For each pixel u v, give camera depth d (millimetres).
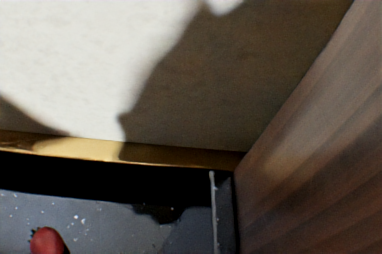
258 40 155
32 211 209
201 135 228
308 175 99
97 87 182
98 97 189
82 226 213
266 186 128
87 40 151
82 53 159
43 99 188
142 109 201
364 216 70
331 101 90
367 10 73
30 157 215
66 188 269
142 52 160
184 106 200
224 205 158
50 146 216
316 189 93
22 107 194
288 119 115
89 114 203
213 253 146
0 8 127
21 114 200
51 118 206
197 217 181
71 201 220
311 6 136
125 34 150
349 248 73
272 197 121
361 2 76
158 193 279
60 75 171
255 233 132
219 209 156
